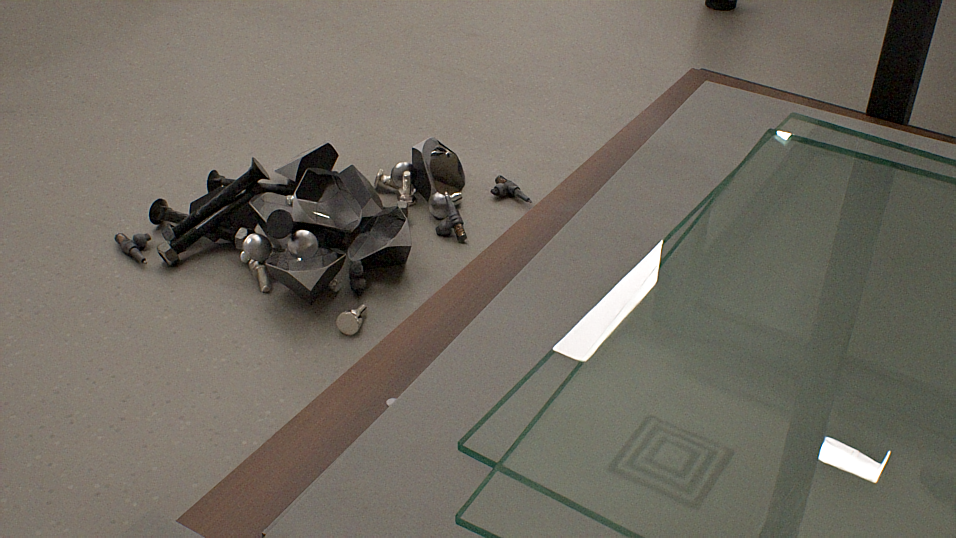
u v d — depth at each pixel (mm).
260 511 664
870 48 1379
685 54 1351
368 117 1200
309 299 922
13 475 772
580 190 966
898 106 1077
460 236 1009
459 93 1252
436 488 651
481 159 1136
